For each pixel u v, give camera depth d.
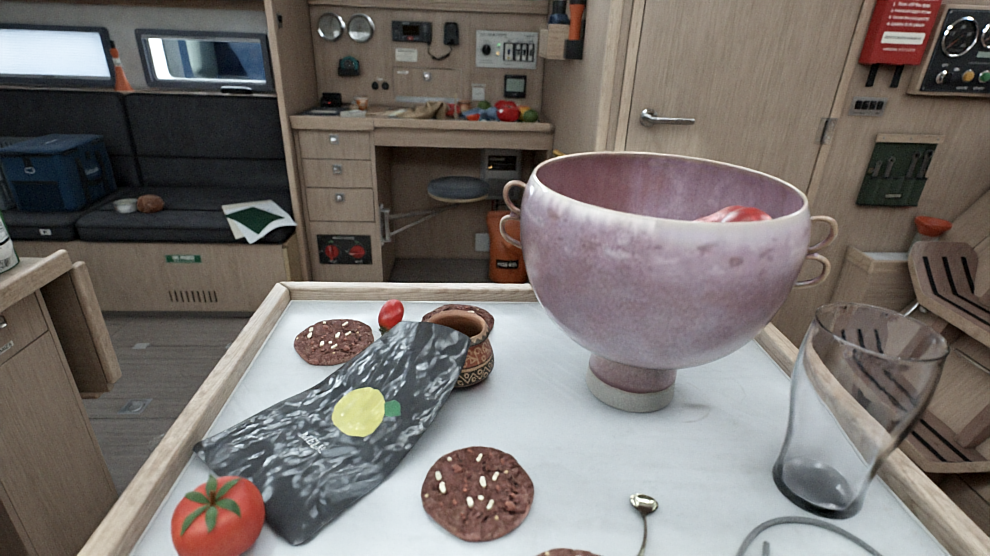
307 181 2.387
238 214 2.294
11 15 2.562
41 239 2.200
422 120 2.273
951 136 1.622
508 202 0.517
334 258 2.554
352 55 2.600
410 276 2.869
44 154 2.146
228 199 2.463
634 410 0.519
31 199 2.210
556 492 0.429
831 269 1.802
